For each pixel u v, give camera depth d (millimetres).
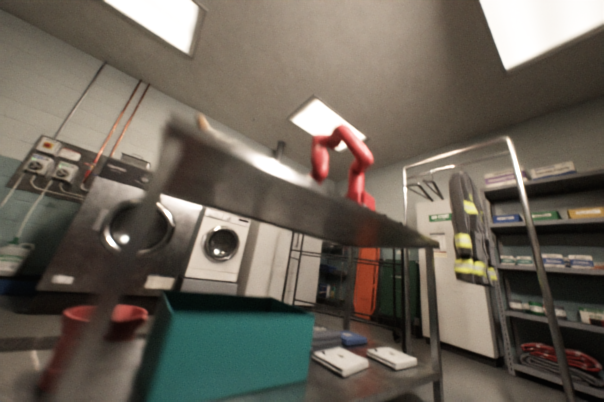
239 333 625
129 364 667
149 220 430
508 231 2297
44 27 2353
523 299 2093
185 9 1949
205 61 2448
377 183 4027
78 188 2318
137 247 410
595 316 1679
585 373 1522
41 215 2127
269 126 3412
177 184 871
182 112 3170
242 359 618
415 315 2618
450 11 1671
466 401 1190
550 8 1560
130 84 2821
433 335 1094
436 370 1039
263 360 655
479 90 2266
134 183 1855
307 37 2023
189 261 2277
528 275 2118
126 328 893
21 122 2163
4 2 2155
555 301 1935
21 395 727
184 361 533
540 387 1585
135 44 2379
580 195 2019
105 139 2551
